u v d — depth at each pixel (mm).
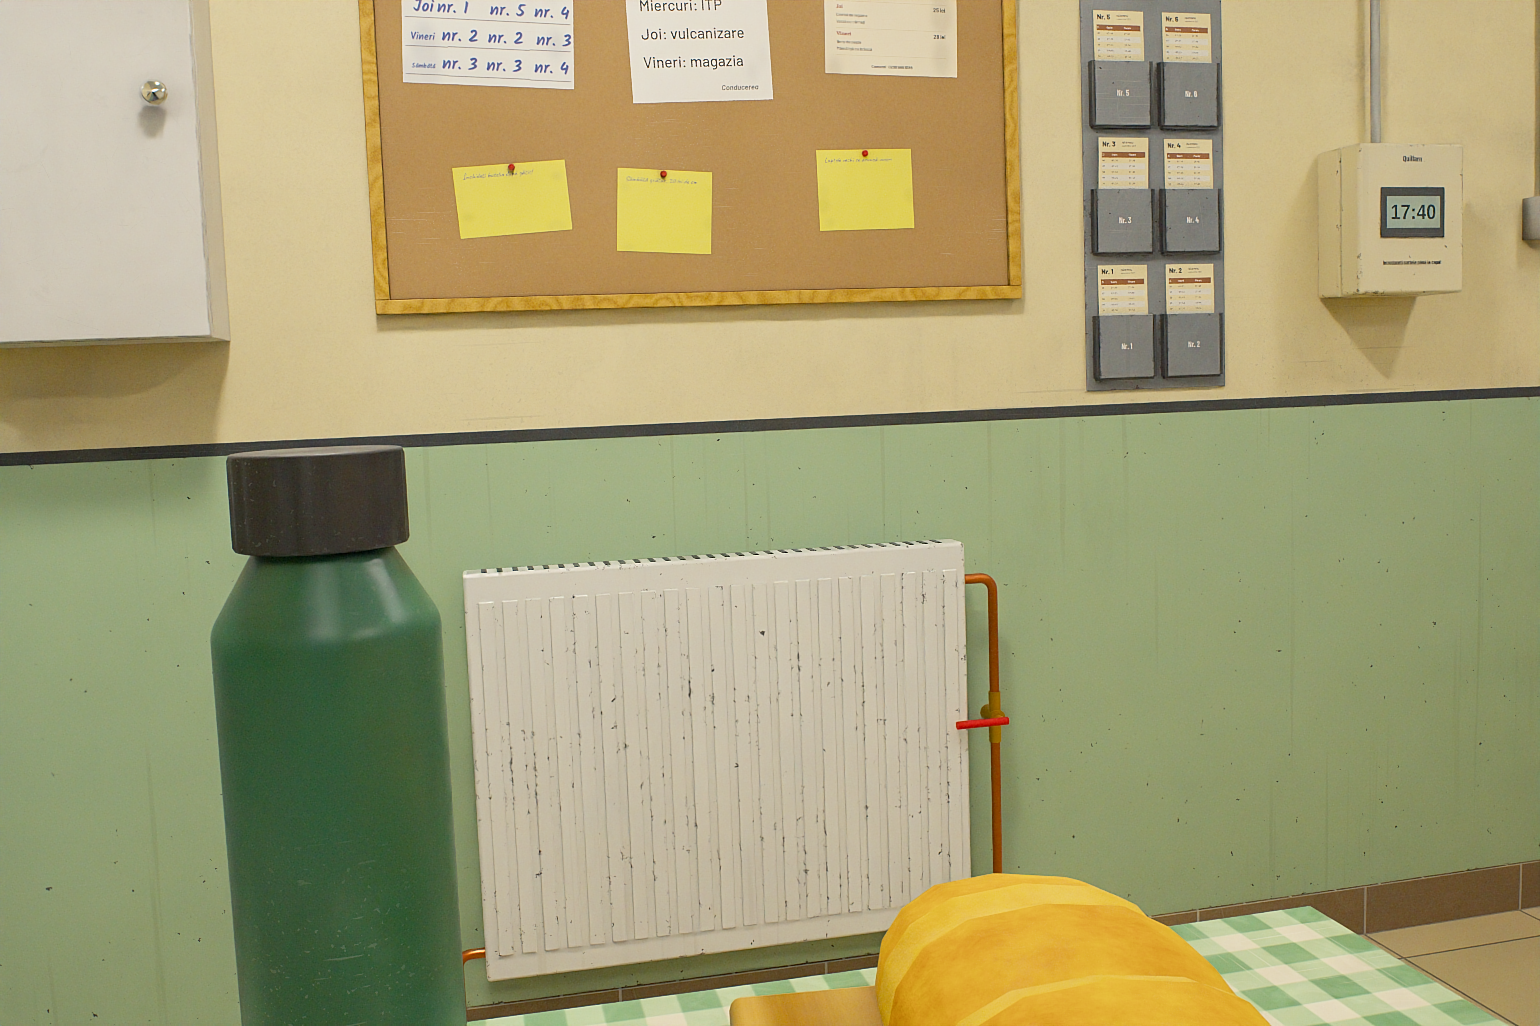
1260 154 2224
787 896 2053
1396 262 2170
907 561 2055
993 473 2162
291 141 1892
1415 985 581
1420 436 2332
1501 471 2375
